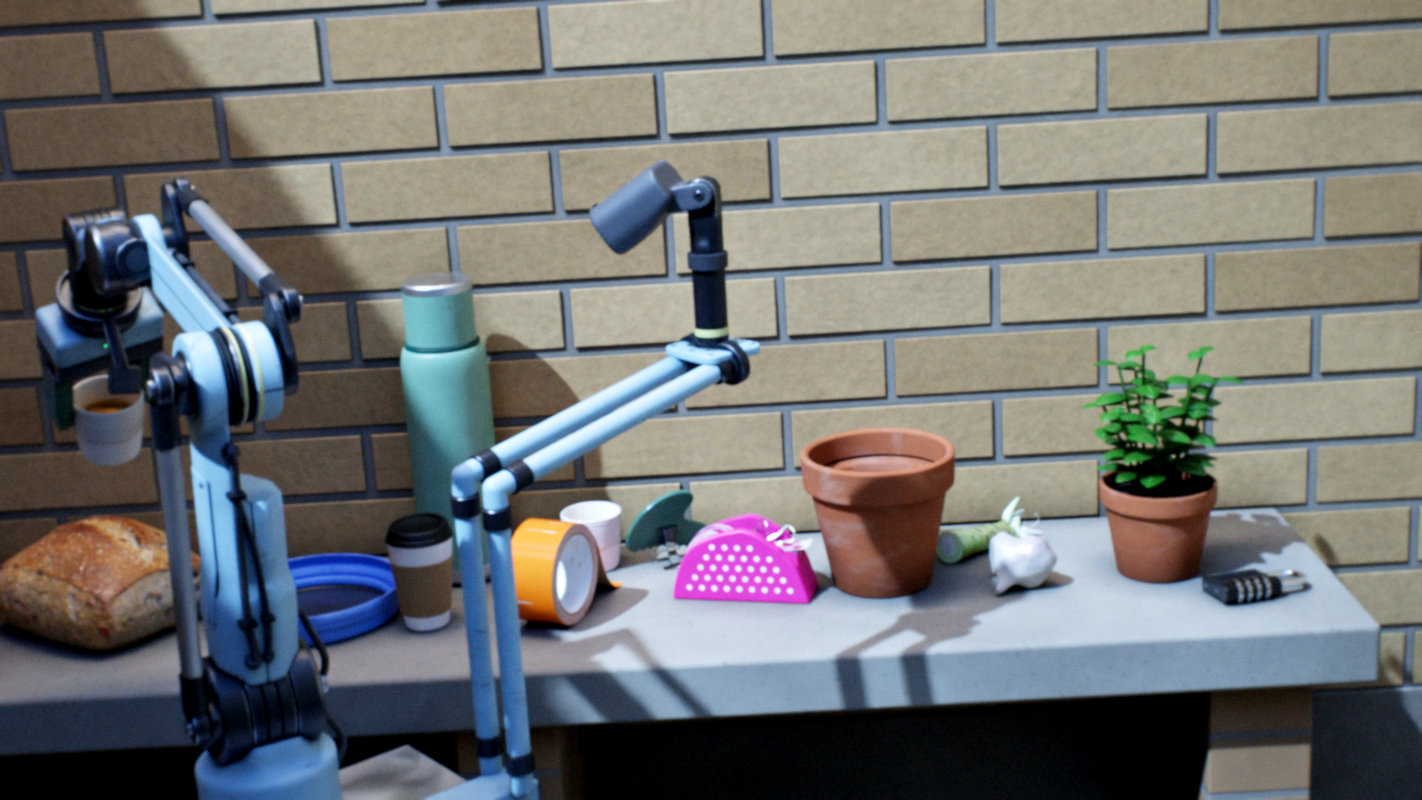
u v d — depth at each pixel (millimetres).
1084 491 2072
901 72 1951
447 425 1926
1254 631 1752
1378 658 1757
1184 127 1967
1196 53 1949
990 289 2015
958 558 1954
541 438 1470
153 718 1766
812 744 2148
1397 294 2016
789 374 2036
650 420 2048
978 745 2149
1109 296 2014
